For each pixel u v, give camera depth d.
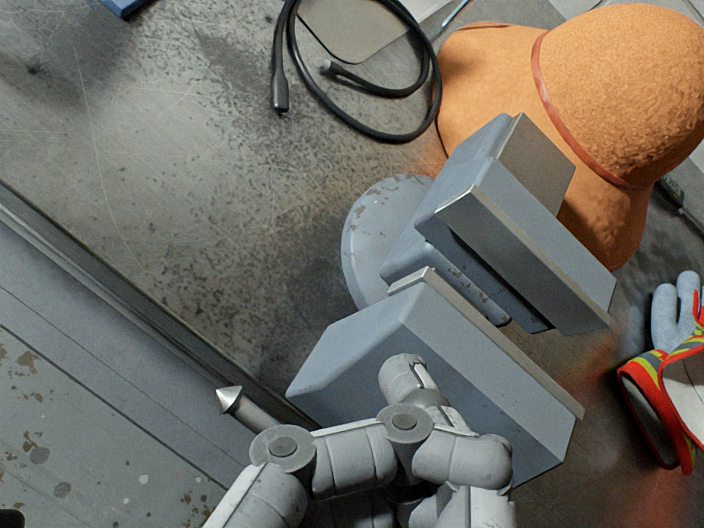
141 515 1.120
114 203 0.381
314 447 0.142
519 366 0.294
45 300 0.991
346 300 0.449
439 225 0.360
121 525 1.097
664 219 0.731
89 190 0.375
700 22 0.707
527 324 0.390
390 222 0.457
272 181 0.449
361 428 0.148
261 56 0.482
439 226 0.361
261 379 0.394
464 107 0.558
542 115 0.538
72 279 1.024
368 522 0.153
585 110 0.514
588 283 0.344
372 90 0.531
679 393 0.563
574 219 0.563
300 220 0.451
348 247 0.450
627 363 0.575
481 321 0.289
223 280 0.403
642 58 0.483
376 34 0.561
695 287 0.666
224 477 1.050
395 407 0.157
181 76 0.437
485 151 0.437
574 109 0.519
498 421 0.283
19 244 0.998
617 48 0.490
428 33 0.606
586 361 0.569
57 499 1.058
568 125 0.529
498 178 0.332
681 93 0.485
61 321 0.994
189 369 1.079
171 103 0.426
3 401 1.064
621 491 0.537
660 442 0.581
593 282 0.347
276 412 0.420
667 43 0.479
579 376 0.557
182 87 0.435
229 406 0.292
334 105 0.497
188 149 0.421
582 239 0.576
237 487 0.132
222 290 0.400
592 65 0.501
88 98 0.394
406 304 0.272
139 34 0.430
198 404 1.067
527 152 0.442
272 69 0.484
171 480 1.167
